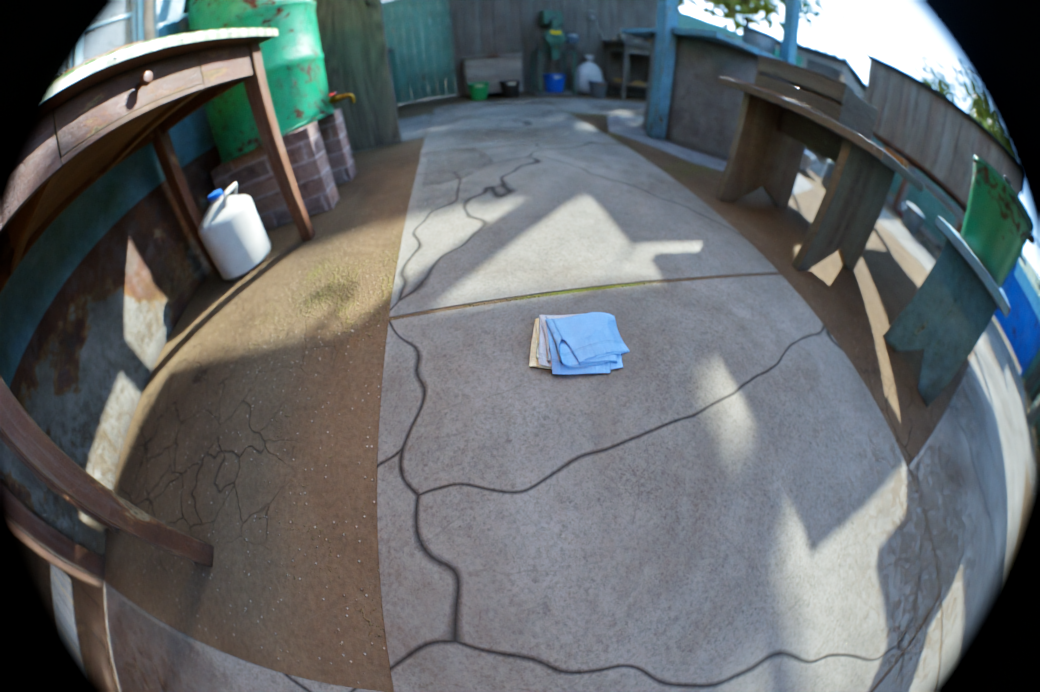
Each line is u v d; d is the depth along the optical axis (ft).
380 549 1.270
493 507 1.412
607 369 1.861
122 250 1.501
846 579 0.879
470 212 3.206
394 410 1.753
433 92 10.704
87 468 0.882
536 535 1.323
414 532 1.331
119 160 0.981
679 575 1.143
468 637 1.029
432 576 1.203
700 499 1.362
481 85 8.735
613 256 2.623
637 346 1.993
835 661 0.577
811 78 1.716
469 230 2.956
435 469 1.534
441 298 2.337
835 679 0.492
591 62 9.638
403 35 8.460
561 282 2.407
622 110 7.904
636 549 1.248
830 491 1.240
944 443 1.108
